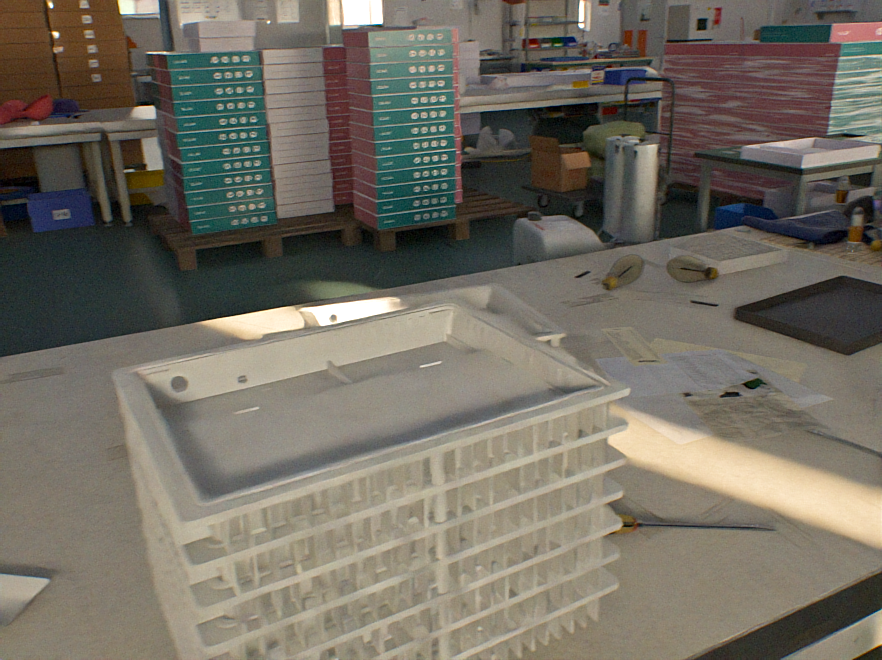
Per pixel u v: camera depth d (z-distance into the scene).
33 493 0.962
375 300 1.385
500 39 12.905
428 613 0.611
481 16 12.639
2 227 5.406
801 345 1.323
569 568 0.685
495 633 0.660
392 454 0.558
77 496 0.953
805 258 1.800
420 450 0.562
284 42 11.403
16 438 1.097
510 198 6.104
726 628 0.713
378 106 4.488
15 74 6.632
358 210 4.958
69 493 0.959
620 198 3.802
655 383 1.194
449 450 0.585
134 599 0.774
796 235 1.930
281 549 0.548
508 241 4.881
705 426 1.068
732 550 0.817
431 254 4.654
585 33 18.097
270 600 0.556
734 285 1.632
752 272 1.712
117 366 1.328
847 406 1.111
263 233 4.717
